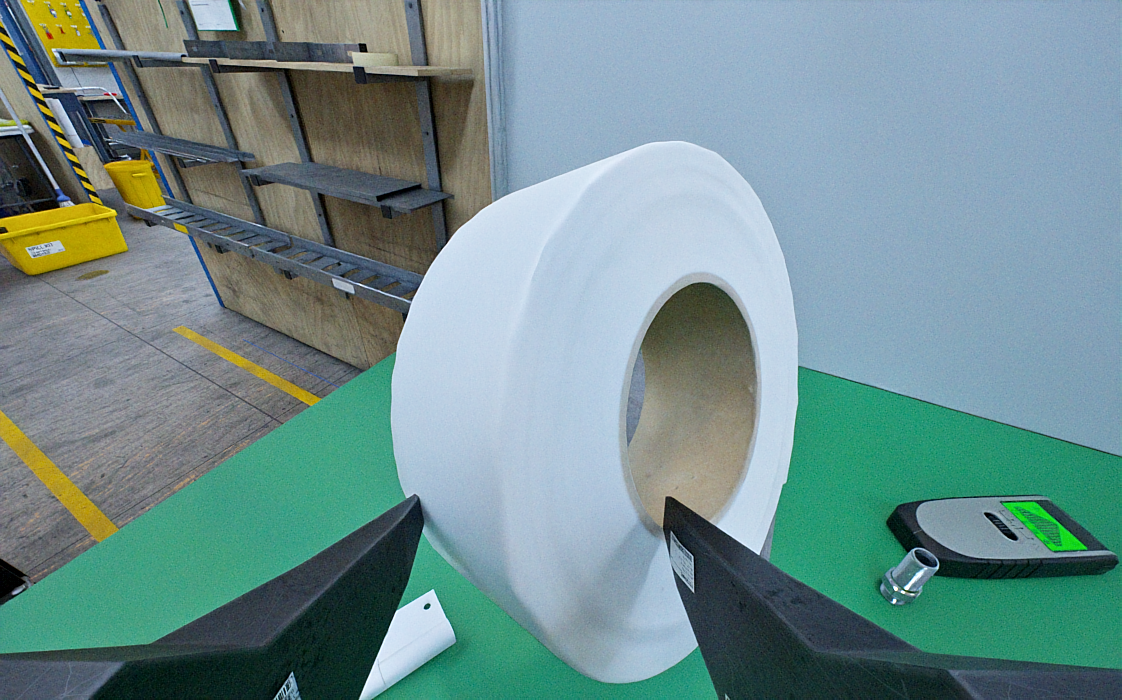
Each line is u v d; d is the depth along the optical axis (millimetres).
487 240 109
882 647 63
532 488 88
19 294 2546
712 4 469
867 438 498
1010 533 374
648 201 109
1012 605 347
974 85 404
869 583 359
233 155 1557
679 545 104
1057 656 318
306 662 71
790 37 451
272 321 2236
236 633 64
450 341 100
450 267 116
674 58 510
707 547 92
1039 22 369
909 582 329
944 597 351
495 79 610
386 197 1165
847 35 430
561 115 609
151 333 2235
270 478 433
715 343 166
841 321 558
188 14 1414
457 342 98
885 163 462
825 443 490
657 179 112
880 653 60
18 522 1343
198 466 1537
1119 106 369
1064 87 379
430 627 319
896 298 516
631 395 551
